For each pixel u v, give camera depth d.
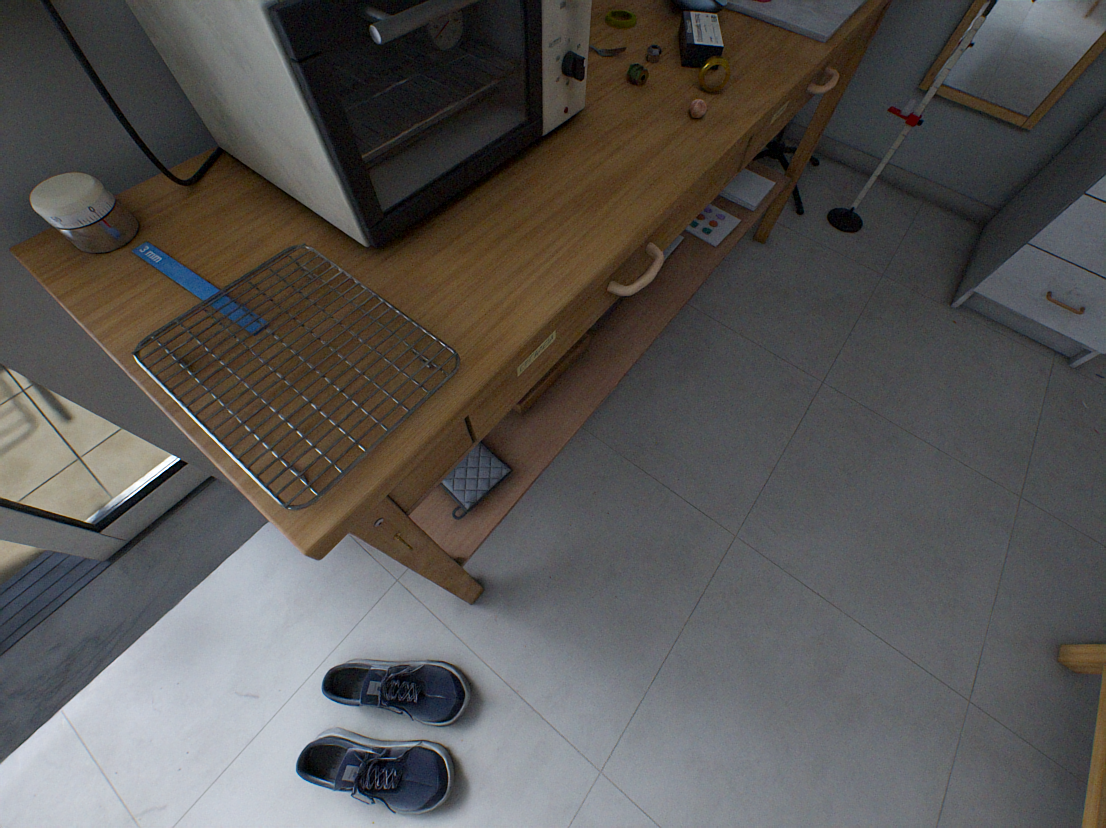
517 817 0.873
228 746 0.903
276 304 0.438
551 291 0.487
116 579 1.042
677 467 1.249
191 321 0.445
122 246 0.489
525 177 0.580
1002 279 1.431
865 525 1.194
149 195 0.531
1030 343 1.535
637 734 0.948
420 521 0.879
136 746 0.895
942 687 1.016
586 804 0.888
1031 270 1.368
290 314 0.436
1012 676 1.033
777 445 1.297
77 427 1.220
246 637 0.999
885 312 1.571
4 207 0.481
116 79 0.496
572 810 0.882
